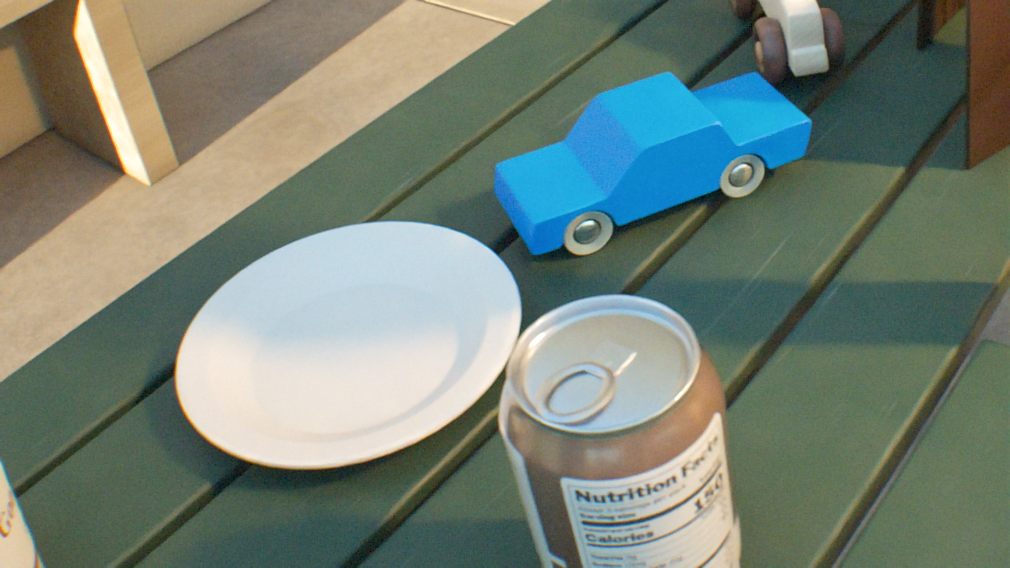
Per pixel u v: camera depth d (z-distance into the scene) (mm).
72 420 458
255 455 422
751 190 579
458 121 657
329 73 2207
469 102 674
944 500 408
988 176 579
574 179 550
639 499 311
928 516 403
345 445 429
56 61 1905
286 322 510
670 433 312
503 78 695
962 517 401
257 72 2228
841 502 412
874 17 730
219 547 400
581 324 346
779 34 651
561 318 349
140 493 423
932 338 483
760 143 567
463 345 490
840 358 477
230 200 1855
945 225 548
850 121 631
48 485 424
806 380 467
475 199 591
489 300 502
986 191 568
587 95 672
